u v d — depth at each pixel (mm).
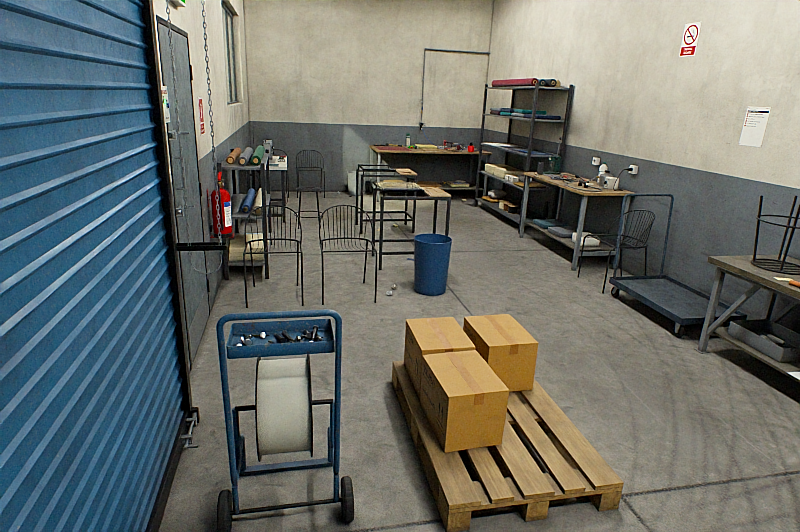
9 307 1078
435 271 4582
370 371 3343
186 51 3398
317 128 8986
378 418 2861
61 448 1293
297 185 8635
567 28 6630
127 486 1798
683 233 4764
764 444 2785
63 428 1315
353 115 9044
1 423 1016
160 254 2311
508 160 8513
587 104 6232
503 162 8713
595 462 2368
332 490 2328
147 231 2093
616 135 5698
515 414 2704
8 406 1056
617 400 3139
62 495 1297
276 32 8383
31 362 1164
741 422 2973
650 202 5189
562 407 3042
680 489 2429
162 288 2342
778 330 3656
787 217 3536
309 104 8835
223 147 5208
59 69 1347
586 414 2983
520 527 2171
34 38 1213
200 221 3759
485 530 2148
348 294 4611
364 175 6406
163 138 2264
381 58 8844
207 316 3945
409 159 9497
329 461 2478
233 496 2031
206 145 4127
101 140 1604
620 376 3419
